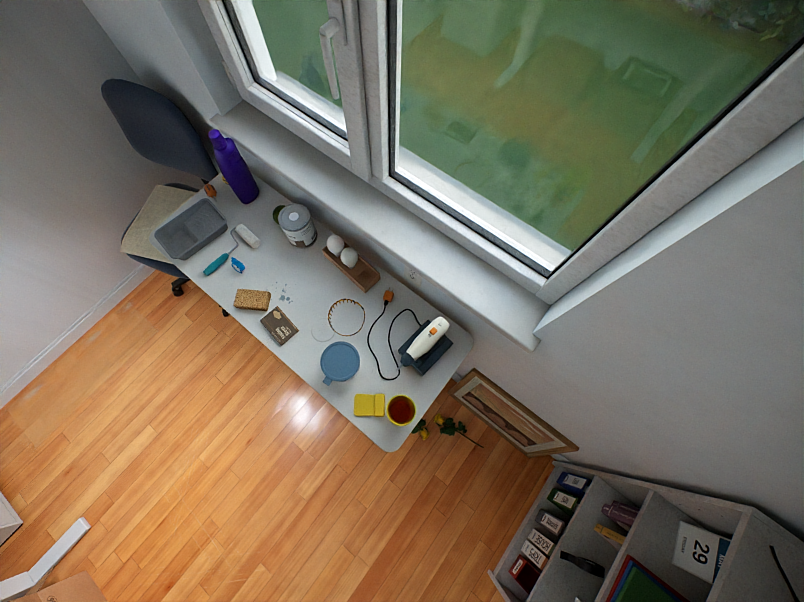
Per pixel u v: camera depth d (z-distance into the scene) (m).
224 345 1.860
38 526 1.588
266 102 0.992
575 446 1.298
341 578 1.500
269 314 1.094
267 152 1.053
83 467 1.669
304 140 1.067
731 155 0.394
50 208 1.425
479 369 1.380
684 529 0.954
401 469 1.640
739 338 0.464
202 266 1.173
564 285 0.771
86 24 1.183
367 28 0.590
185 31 0.884
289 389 1.775
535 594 1.160
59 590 1.379
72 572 1.526
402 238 0.944
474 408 1.672
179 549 1.547
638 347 0.619
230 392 1.776
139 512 1.600
